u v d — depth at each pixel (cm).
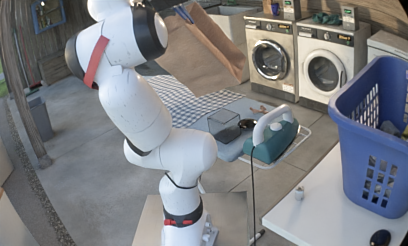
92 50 55.4
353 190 71.8
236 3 381.1
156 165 78.9
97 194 233.0
